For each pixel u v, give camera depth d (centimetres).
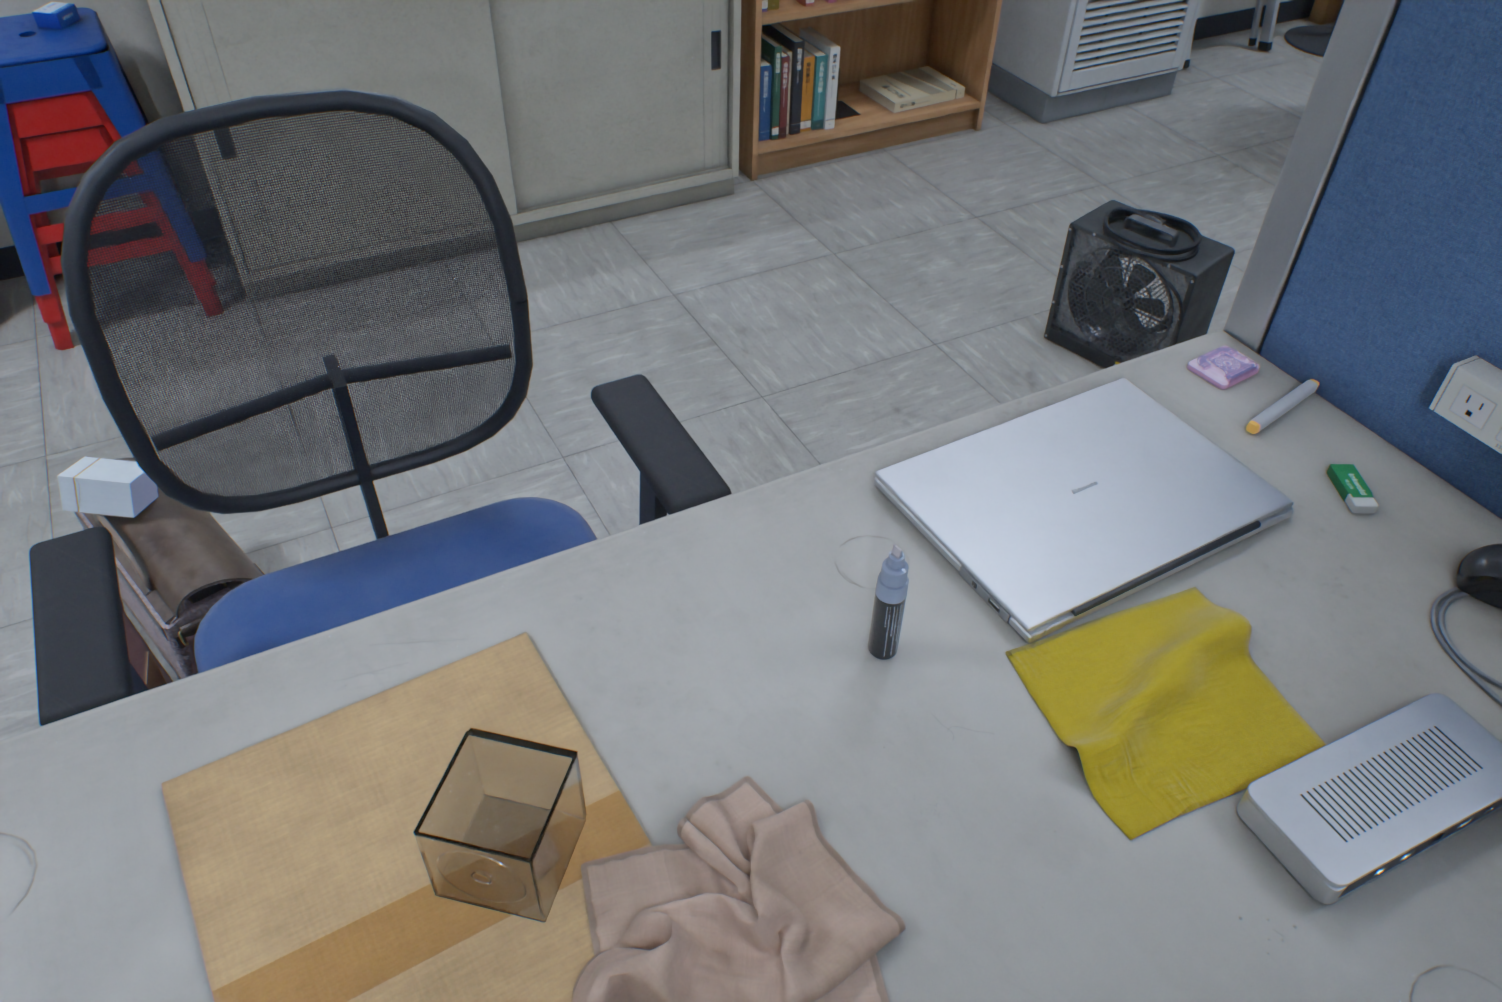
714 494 113.8
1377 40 98.4
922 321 257.5
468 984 66.7
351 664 85.3
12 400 226.7
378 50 234.5
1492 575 91.4
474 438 140.5
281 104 108.9
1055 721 82.7
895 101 322.8
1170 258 220.9
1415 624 91.2
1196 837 76.0
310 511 204.4
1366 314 107.6
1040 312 261.7
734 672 85.6
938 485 99.9
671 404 231.4
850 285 268.6
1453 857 75.3
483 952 68.2
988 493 99.3
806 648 87.6
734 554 95.3
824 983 65.9
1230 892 73.0
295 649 86.2
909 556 95.6
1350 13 99.8
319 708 82.1
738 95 282.1
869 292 266.4
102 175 103.1
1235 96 362.9
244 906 70.0
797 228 289.1
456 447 140.8
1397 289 104.0
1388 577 95.2
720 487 114.4
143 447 115.8
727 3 267.9
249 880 71.4
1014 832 75.9
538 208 276.7
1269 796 75.3
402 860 72.7
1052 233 290.6
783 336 251.4
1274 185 315.0
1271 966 69.3
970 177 313.8
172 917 69.8
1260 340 119.9
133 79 248.3
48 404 226.0
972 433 108.6
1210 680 85.6
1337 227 107.6
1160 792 78.4
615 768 78.9
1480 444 101.3
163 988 66.5
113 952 68.1
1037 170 318.2
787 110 306.4
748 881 69.4
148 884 71.5
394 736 79.9
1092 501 98.9
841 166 316.9
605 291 263.7
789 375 240.2
